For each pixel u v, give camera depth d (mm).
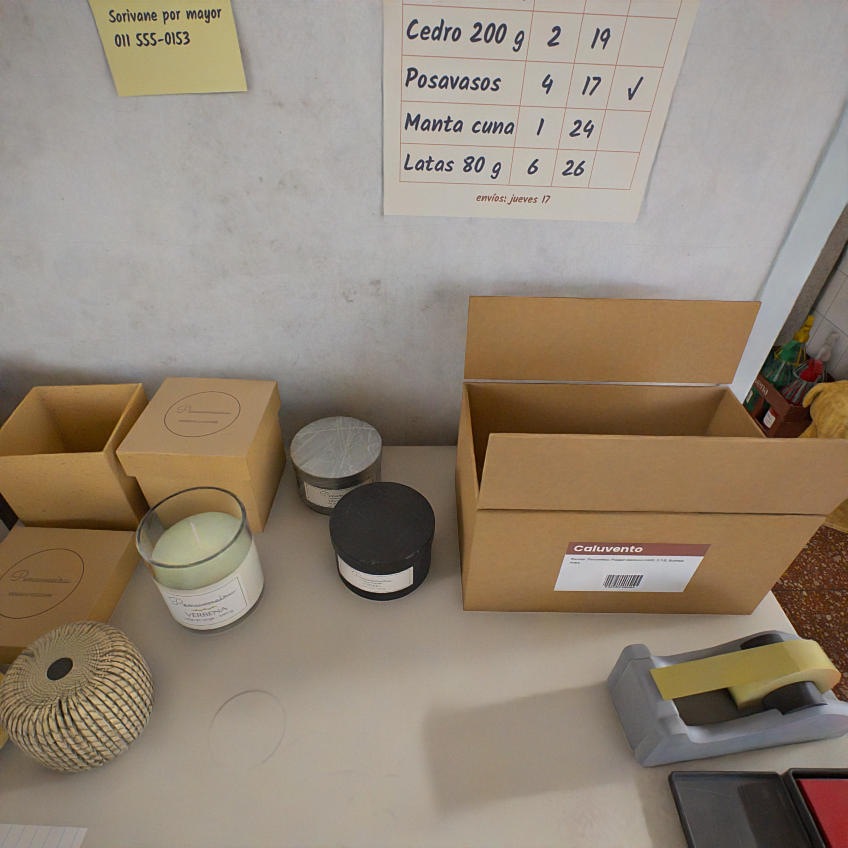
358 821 325
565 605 427
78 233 442
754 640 364
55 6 348
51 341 506
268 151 407
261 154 408
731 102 396
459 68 376
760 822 326
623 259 472
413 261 467
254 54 368
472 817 328
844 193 437
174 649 404
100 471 436
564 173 423
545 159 416
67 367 525
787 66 383
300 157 410
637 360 456
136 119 390
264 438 469
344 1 351
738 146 416
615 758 354
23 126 391
